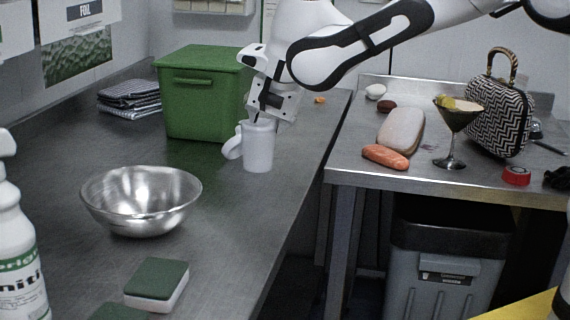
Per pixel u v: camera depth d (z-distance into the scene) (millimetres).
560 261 1213
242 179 1176
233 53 1404
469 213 1784
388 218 2035
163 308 753
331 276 1367
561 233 1212
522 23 1654
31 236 659
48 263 857
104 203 993
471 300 1367
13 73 1274
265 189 1136
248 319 759
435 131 1465
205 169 1217
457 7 819
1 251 629
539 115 1647
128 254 895
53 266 851
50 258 871
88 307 762
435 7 822
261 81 1108
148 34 1948
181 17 1899
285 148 1346
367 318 2108
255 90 1126
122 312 710
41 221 979
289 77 1058
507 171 1174
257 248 928
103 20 1166
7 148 625
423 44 1755
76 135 1384
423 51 1764
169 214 883
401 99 1732
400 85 1772
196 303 785
